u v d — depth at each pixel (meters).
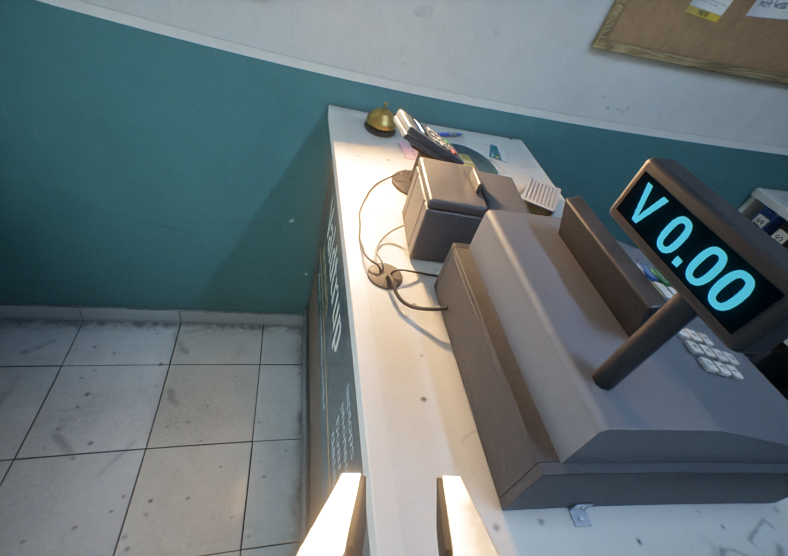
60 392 1.417
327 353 1.112
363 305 0.678
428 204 0.708
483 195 0.768
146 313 1.625
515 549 0.481
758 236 0.314
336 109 1.163
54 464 1.281
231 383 1.562
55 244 1.375
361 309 0.671
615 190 1.548
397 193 0.943
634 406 0.425
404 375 0.602
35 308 1.534
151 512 1.248
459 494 0.139
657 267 0.371
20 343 1.501
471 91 1.212
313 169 1.306
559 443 0.450
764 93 1.375
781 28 1.232
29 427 1.334
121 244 1.405
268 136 1.215
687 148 1.469
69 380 1.449
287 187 1.337
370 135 1.108
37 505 1.211
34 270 1.433
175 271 1.513
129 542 1.195
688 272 0.344
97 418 1.386
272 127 1.199
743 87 1.348
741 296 0.309
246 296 1.650
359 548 0.133
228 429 1.447
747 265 0.307
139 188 1.277
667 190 0.367
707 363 0.515
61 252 1.398
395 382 0.590
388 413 0.554
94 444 1.335
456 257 0.660
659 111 1.355
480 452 0.549
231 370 1.597
